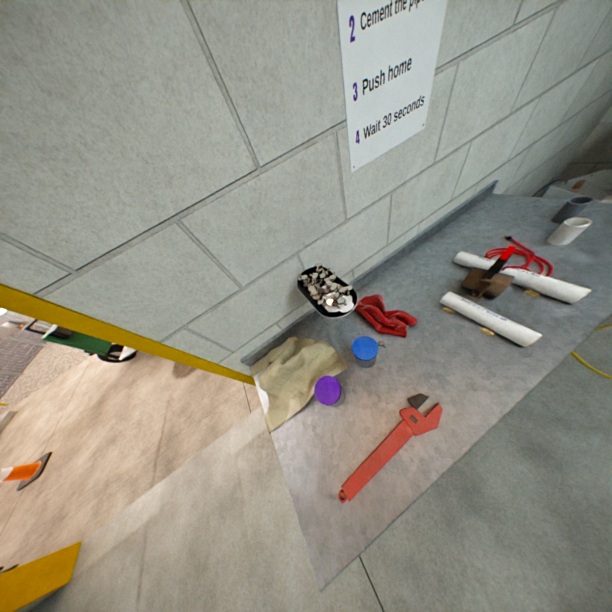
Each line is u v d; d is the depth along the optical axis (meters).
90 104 0.202
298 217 0.421
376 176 0.465
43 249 0.249
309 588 0.838
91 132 0.213
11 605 0.981
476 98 0.478
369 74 0.320
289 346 0.611
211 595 0.924
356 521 0.355
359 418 0.461
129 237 0.288
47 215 0.233
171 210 0.295
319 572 0.332
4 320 3.323
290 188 0.371
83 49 0.182
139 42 0.195
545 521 0.748
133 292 0.339
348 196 0.458
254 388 1.593
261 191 0.347
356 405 0.482
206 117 0.253
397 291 0.673
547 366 0.405
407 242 0.741
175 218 0.304
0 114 0.181
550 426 0.902
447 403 0.422
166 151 0.253
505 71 0.473
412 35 0.318
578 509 0.741
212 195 0.311
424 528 0.837
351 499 0.371
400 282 0.695
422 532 0.831
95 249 0.276
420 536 0.826
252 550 0.976
